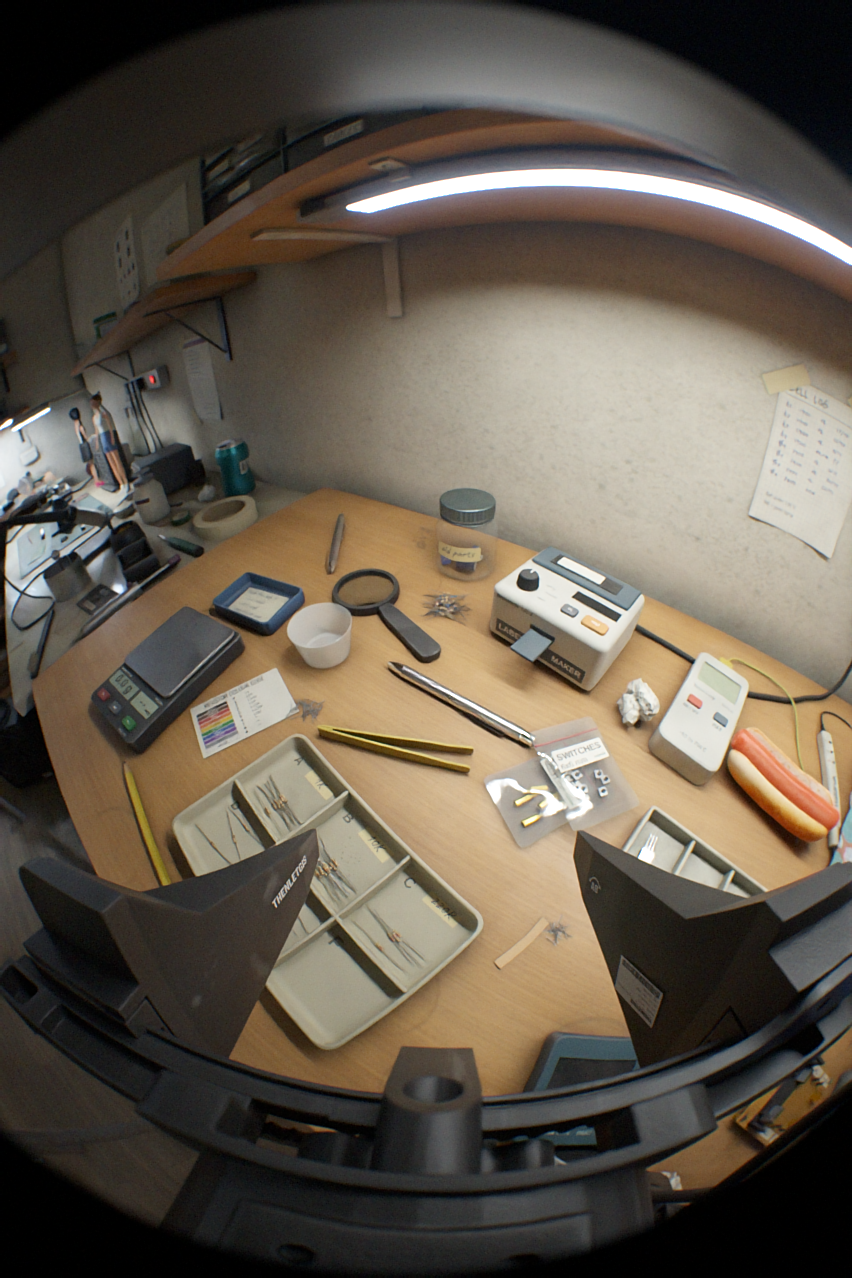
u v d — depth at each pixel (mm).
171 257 235
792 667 313
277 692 335
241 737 302
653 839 213
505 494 470
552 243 237
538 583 318
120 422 1234
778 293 131
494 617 350
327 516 566
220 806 255
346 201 159
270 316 498
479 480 481
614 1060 105
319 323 461
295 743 286
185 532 629
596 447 358
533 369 347
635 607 301
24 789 994
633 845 214
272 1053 135
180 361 725
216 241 210
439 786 267
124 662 346
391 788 268
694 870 190
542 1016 147
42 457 1337
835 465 183
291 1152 303
